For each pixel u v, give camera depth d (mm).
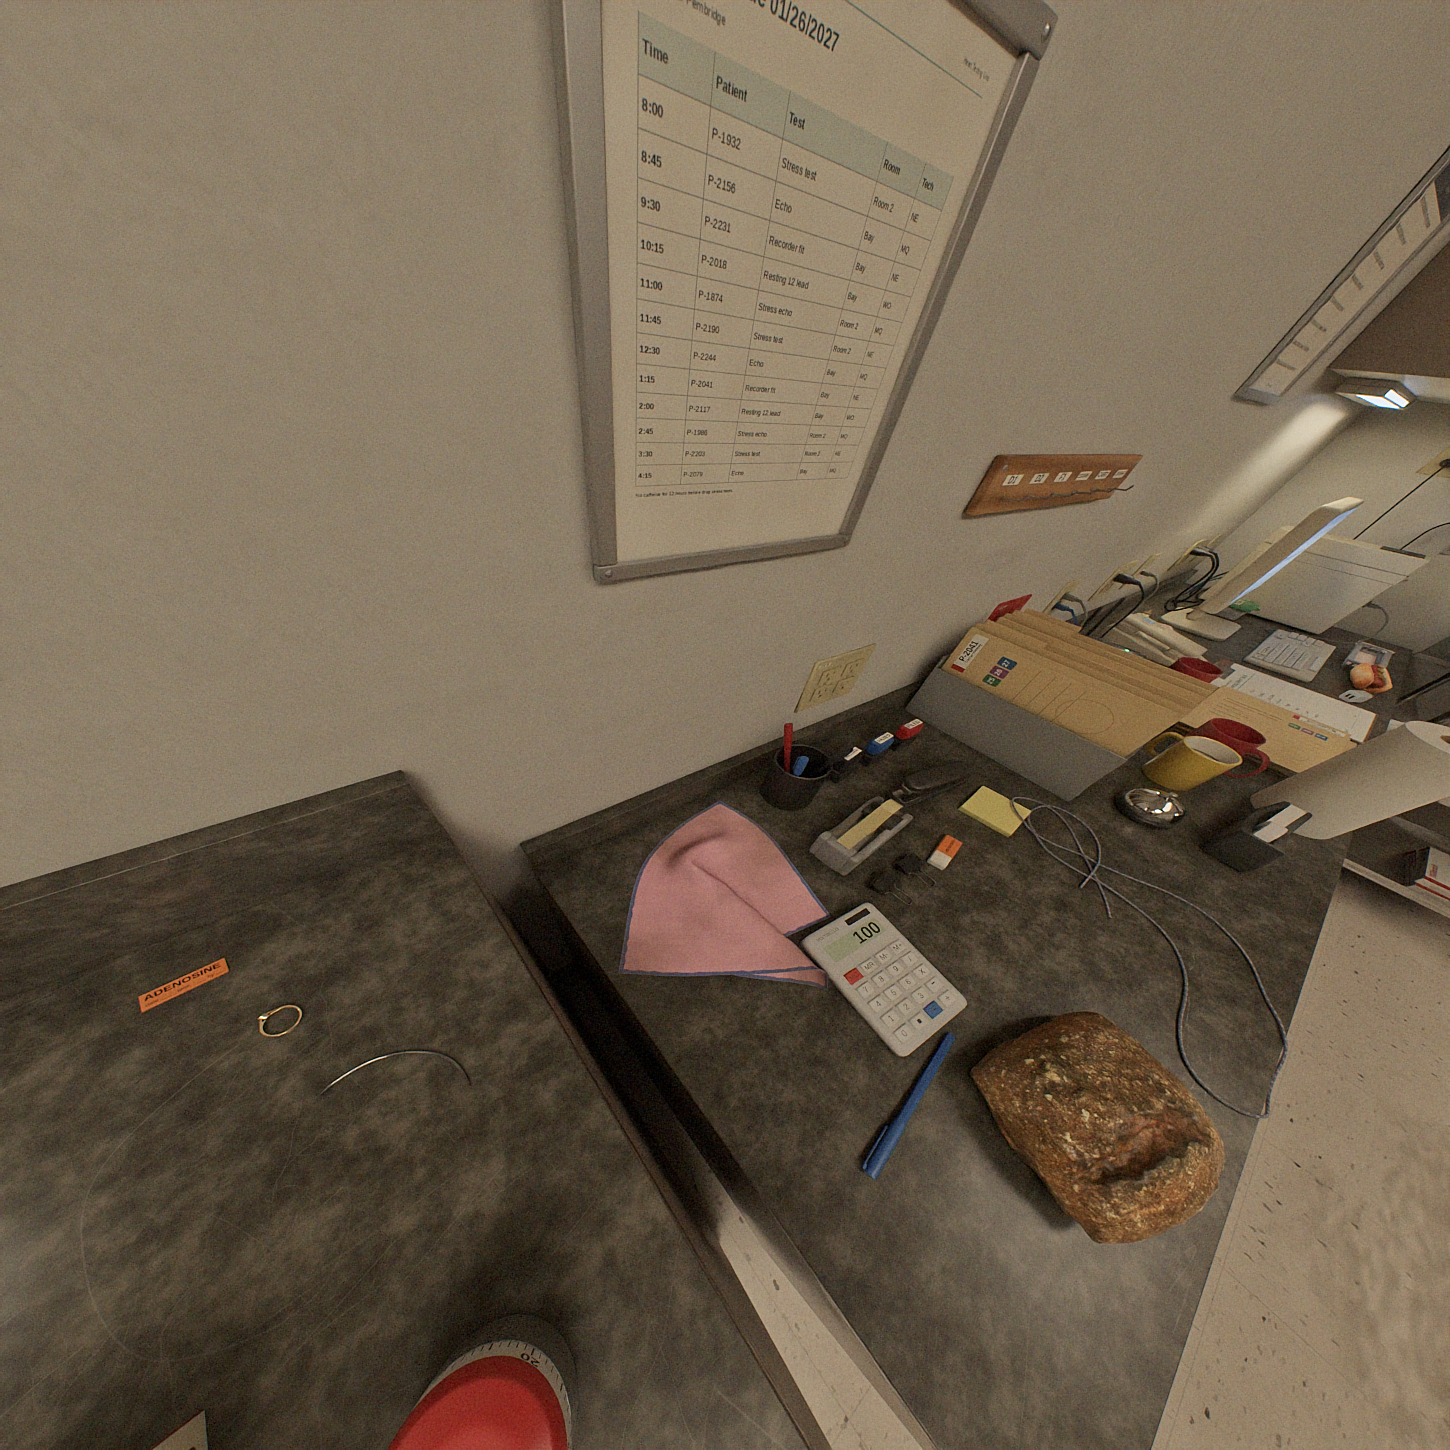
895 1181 375
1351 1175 938
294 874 342
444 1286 219
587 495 271
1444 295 752
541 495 259
